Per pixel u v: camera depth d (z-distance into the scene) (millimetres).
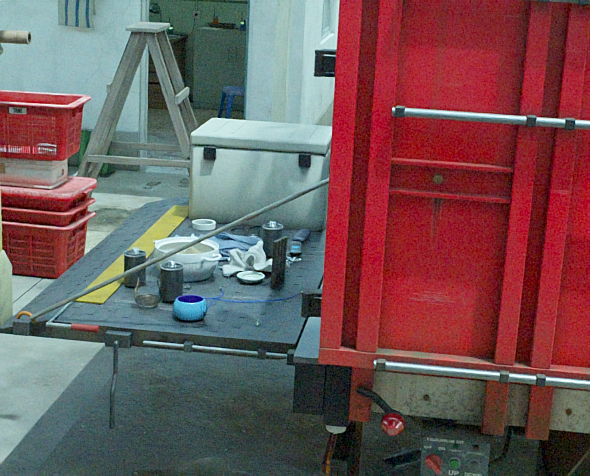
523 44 2970
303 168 4676
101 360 5185
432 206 3116
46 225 6214
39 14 8927
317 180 4681
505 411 3302
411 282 3181
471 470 3350
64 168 6381
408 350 3234
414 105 3051
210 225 4675
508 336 3136
